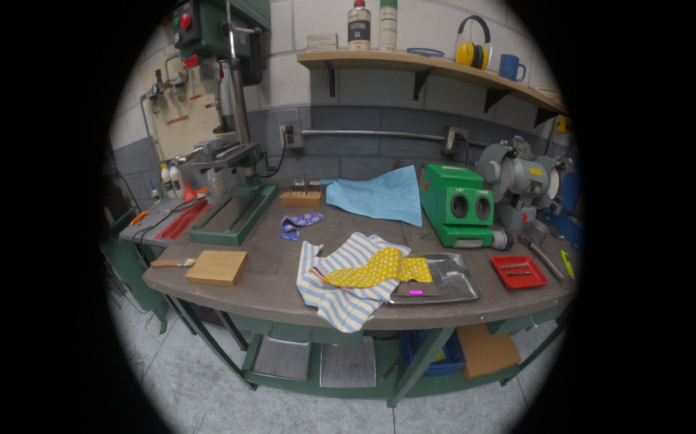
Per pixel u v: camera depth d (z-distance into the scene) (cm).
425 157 80.7
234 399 80.0
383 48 50.8
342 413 79.9
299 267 40.8
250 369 78.7
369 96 70.5
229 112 75.6
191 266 41.1
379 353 89.9
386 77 66.3
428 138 74.9
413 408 79.2
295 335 46.1
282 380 78.5
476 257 43.6
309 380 79.4
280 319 35.0
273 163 87.2
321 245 46.1
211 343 61.2
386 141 78.9
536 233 44.6
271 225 56.6
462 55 49.0
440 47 58.1
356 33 49.5
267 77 68.4
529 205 51.4
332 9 55.1
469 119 70.0
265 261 43.9
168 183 83.4
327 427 74.4
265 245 48.8
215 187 81.1
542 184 45.1
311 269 38.2
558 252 41.5
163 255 43.5
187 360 91.1
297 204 65.0
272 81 69.2
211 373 88.6
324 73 67.3
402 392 66.4
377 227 55.4
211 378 86.3
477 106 66.7
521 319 40.3
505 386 75.9
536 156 69.9
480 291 32.9
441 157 79.9
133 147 83.2
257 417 74.9
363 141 79.7
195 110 71.8
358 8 45.5
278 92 71.4
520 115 64.3
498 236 43.4
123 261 74.3
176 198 88.0
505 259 40.4
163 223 66.9
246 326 46.9
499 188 48.8
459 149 72.1
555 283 32.5
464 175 48.7
